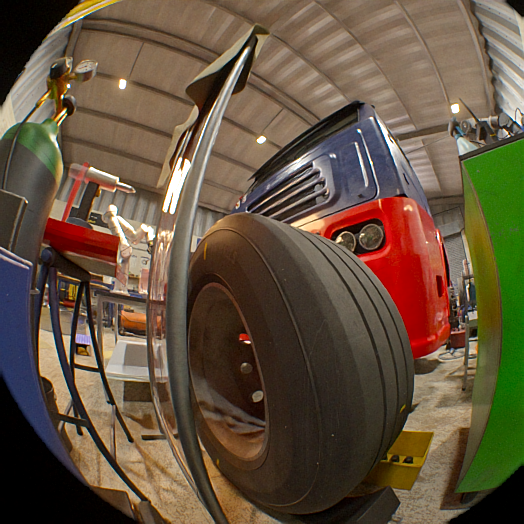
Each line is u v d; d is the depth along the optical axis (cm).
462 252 671.9
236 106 435.7
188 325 72.2
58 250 23.6
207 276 59.4
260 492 19.3
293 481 16.5
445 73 227.2
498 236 23.8
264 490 19.0
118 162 447.8
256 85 394.4
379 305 34.9
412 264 88.9
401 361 29.3
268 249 35.7
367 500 15.4
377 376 22.5
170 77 303.6
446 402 66.9
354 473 13.4
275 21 201.4
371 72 308.1
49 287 19.1
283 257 32.8
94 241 29.8
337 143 143.3
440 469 20.5
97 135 333.0
